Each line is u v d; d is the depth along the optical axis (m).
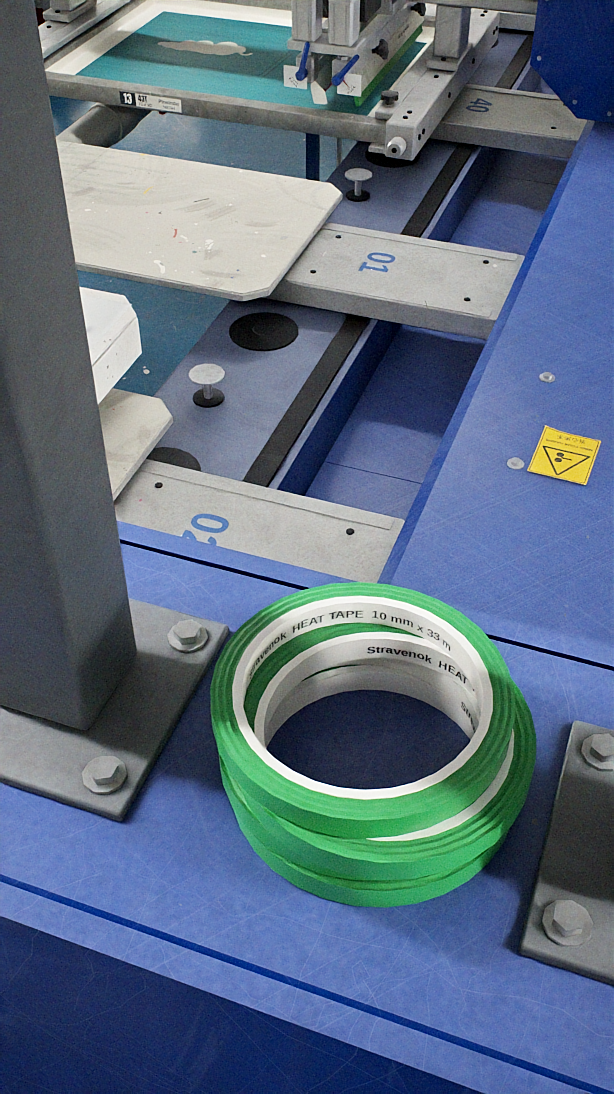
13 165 0.264
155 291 3.595
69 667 0.362
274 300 2.058
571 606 1.335
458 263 2.041
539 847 0.356
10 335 0.280
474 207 2.553
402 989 0.322
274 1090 0.334
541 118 2.525
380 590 0.386
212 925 0.337
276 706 0.372
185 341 3.377
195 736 0.389
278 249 2.026
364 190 2.380
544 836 0.359
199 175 2.254
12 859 0.354
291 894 0.344
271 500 1.552
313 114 2.370
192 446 1.738
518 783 0.339
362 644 0.384
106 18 2.826
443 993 0.321
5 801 0.370
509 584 1.363
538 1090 0.301
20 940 0.342
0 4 0.246
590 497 1.482
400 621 0.382
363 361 1.971
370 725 0.392
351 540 1.494
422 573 1.378
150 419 1.649
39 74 0.266
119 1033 0.348
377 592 0.385
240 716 0.345
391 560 1.417
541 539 1.422
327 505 1.543
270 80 2.617
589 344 1.754
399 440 1.915
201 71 2.661
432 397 2.007
